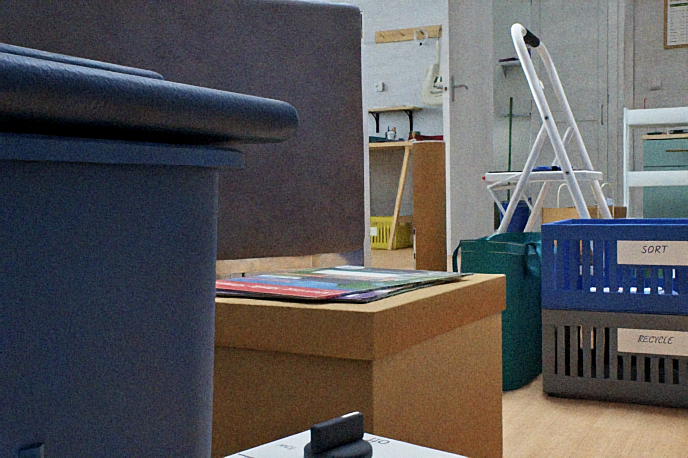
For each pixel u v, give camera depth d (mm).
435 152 1763
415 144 1778
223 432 879
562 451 1291
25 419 137
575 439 1352
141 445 163
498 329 1088
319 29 1409
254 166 1359
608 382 1574
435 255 1773
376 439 547
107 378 154
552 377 1617
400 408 840
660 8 5304
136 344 160
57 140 133
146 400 164
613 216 2985
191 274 175
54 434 143
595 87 7289
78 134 160
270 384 847
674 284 1791
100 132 155
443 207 1779
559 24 7397
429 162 1763
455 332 962
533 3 7481
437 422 920
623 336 1559
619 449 1298
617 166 7241
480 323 1031
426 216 1770
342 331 797
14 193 133
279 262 1406
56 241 141
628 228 1545
